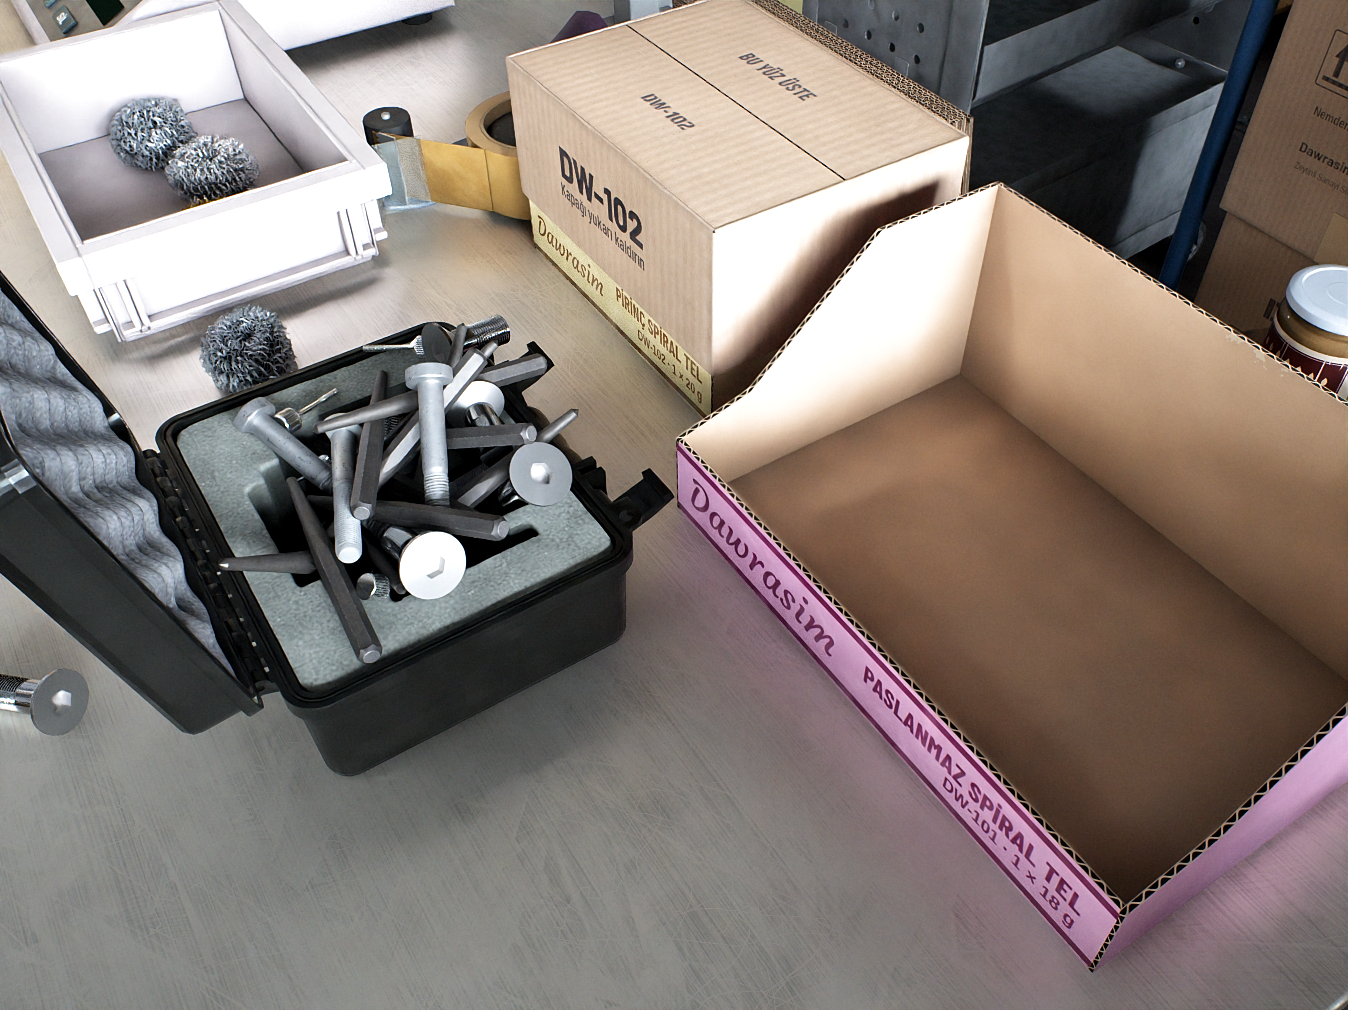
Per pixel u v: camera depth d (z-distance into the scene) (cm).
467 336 60.4
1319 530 52.3
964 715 53.3
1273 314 132.1
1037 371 64.0
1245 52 122.2
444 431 54.1
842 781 51.5
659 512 62.9
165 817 50.7
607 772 52.0
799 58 70.0
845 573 59.3
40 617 58.5
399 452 55.2
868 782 51.5
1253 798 42.4
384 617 50.2
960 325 66.8
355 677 47.8
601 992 45.3
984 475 64.0
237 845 49.8
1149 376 57.2
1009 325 64.4
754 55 70.1
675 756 52.5
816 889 48.1
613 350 72.5
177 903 48.0
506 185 80.2
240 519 54.3
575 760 52.4
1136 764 51.5
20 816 50.9
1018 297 62.9
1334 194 119.2
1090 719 53.1
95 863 49.3
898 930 46.9
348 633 48.7
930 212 59.2
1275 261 129.2
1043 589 58.4
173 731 53.8
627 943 46.6
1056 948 46.3
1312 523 52.5
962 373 69.6
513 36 102.8
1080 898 44.1
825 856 49.1
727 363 63.9
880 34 156.6
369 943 46.8
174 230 69.0
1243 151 126.1
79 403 51.2
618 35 72.5
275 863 49.2
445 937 46.9
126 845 49.8
